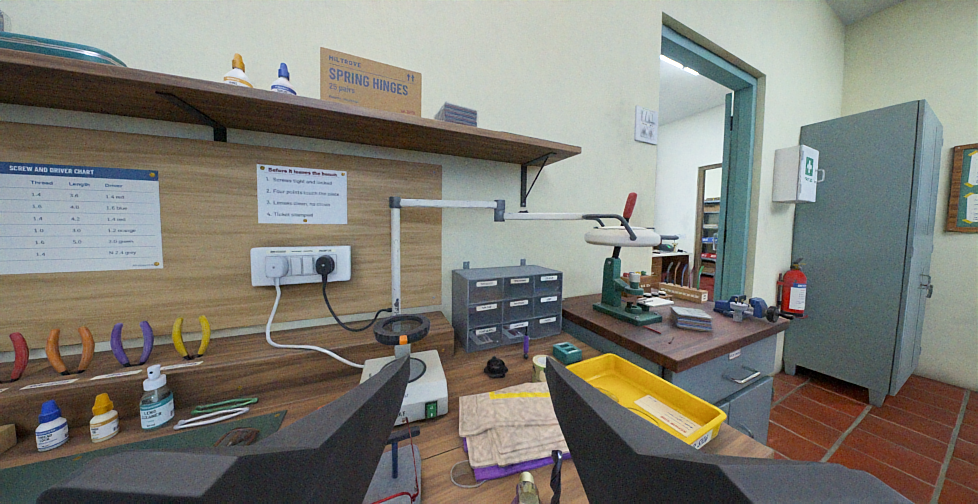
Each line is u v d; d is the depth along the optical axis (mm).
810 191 1594
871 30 1967
